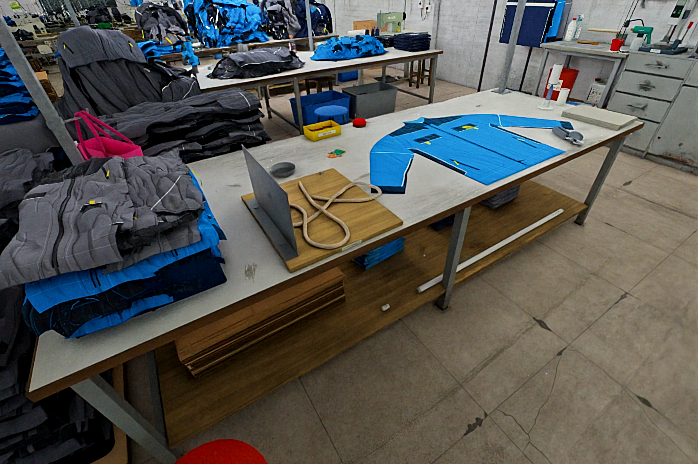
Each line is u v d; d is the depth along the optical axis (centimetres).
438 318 158.6
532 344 145.3
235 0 430.2
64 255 62.1
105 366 69.5
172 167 96.6
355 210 109.0
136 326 75.8
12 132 224.0
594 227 212.0
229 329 116.2
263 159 148.4
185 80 258.1
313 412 125.2
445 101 212.0
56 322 64.1
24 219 71.5
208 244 75.6
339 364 140.9
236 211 114.2
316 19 467.4
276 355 127.8
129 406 88.0
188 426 107.5
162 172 92.9
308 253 92.2
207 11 400.2
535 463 109.0
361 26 607.6
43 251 63.1
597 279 175.3
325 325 138.5
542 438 115.0
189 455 75.7
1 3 1642.6
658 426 116.2
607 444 112.5
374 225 101.9
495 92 225.3
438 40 523.0
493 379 133.2
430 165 138.0
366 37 358.9
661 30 298.9
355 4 667.8
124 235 70.2
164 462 104.4
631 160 288.2
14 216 121.3
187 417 109.8
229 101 170.8
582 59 362.6
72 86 219.0
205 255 76.5
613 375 132.3
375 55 361.7
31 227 69.3
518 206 206.3
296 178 132.5
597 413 120.9
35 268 59.3
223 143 174.5
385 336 151.5
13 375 81.6
